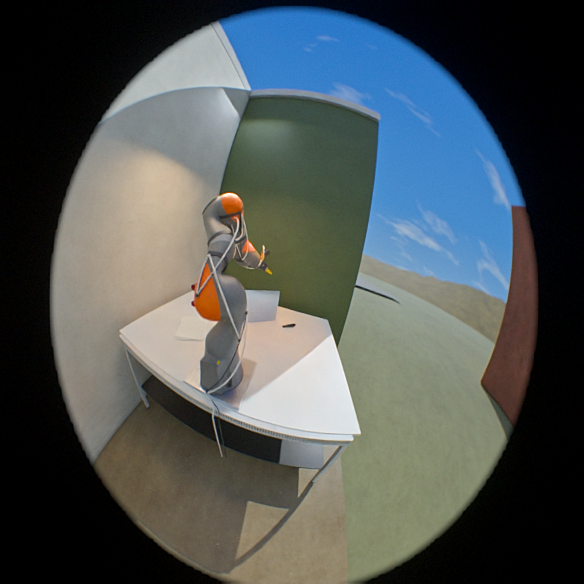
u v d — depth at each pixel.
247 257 1.027
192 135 0.804
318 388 0.815
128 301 0.688
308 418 0.622
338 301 1.862
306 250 1.754
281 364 0.936
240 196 1.651
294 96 1.195
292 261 1.798
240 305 0.606
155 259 0.936
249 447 0.793
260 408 0.614
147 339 0.659
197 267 1.632
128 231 0.572
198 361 0.727
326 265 1.775
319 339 1.344
